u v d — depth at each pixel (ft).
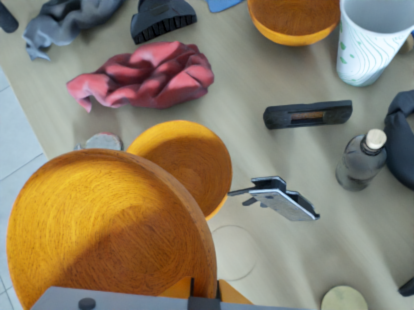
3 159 4.912
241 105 1.532
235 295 0.595
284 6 1.648
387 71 1.506
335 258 1.264
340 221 1.308
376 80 1.497
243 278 1.279
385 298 1.197
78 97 1.503
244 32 1.670
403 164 1.237
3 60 1.798
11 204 4.647
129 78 1.512
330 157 1.401
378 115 1.439
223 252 1.321
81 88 1.456
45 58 1.744
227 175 1.293
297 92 1.522
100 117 1.599
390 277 1.219
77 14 1.641
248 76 1.580
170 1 1.648
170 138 1.402
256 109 1.517
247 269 1.289
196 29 1.711
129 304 0.442
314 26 1.594
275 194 1.040
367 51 1.257
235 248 1.321
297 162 1.410
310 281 1.248
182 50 1.467
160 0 1.685
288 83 1.543
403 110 1.264
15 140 5.000
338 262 1.258
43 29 1.620
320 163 1.397
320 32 1.407
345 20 1.221
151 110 1.579
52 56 1.764
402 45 1.470
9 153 4.935
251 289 1.263
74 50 1.760
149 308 0.438
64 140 1.579
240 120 1.507
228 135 1.489
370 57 1.284
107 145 1.491
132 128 1.558
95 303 0.427
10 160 4.892
